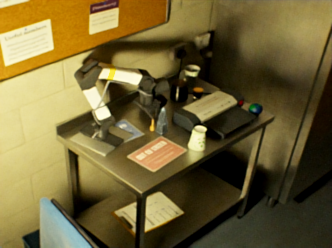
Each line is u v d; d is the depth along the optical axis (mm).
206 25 2806
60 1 2042
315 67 2505
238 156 3199
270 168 3057
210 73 3015
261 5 2545
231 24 2731
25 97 2207
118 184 3073
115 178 2264
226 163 3310
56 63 2221
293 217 3246
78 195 2858
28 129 2322
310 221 3226
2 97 2122
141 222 2353
